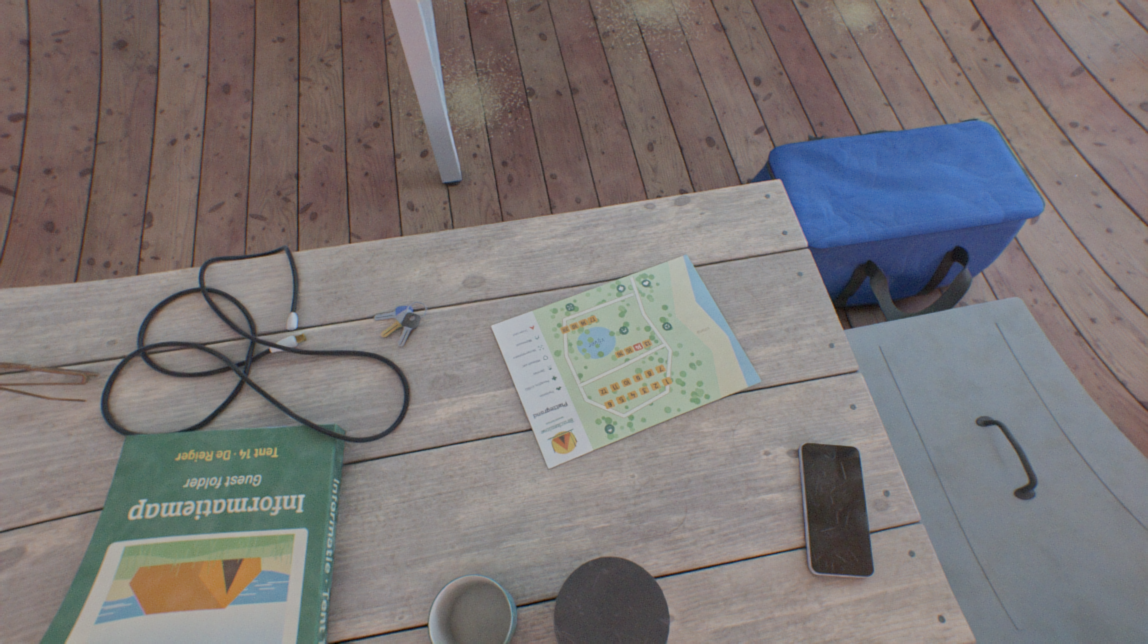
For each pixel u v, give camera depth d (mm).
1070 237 1392
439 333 786
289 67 1605
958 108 1562
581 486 704
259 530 647
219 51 1627
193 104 1546
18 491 701
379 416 738
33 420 734
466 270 827
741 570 667
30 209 1399
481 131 1515
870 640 638
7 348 773
